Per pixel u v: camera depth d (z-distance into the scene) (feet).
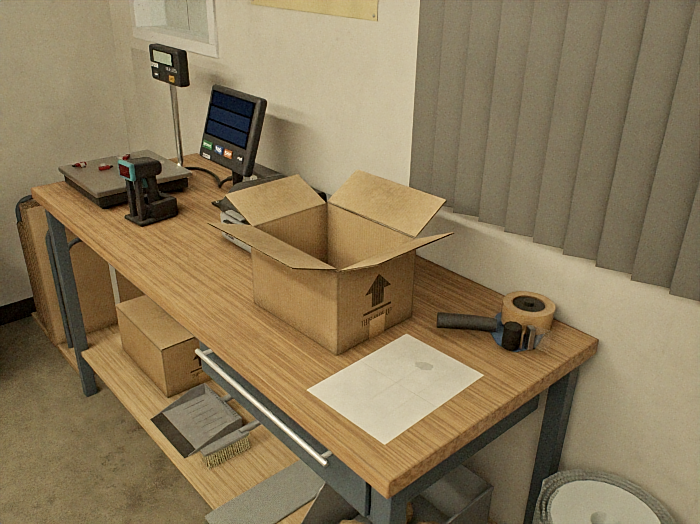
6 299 10.164
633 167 4.097
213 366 4.694
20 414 8.349
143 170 6.314
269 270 4.813
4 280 10.041
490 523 5.973
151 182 6.495
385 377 4.280
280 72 6.874
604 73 4.045
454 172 5.289
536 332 4.716
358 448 3.682
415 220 4.772
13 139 9.424
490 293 5.316
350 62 6.003
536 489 5.325
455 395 4.120
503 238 5.222
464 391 4.157
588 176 4.338
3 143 9.354
